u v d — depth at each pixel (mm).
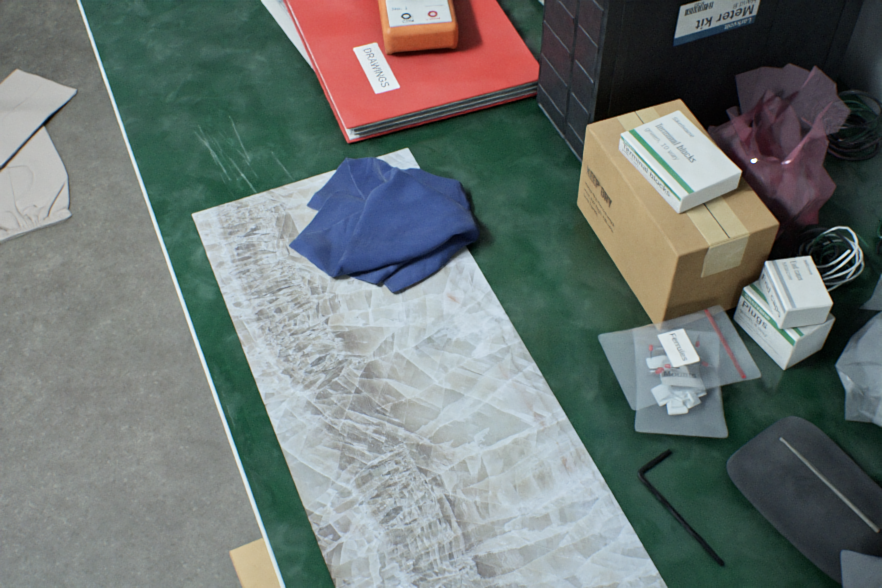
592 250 1122
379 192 1136
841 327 1054
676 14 1062
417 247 1095
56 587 1736
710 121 1215
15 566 1760
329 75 1266
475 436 980
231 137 1240
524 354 1037
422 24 1257
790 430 930
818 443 920
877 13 1233
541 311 1072
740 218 988
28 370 2011
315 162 1211
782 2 1111
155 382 1989
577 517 927
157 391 1977
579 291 1087
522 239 1133
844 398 1001
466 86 1249
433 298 1083
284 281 1100
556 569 897
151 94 1290
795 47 1178
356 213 1149
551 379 1020
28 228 2228
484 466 960
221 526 1802
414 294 1086
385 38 1261
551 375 1023
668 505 930
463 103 1250
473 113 1259
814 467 902
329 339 1052
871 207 1155
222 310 1079
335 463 965
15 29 2672
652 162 1005
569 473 955
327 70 1272
